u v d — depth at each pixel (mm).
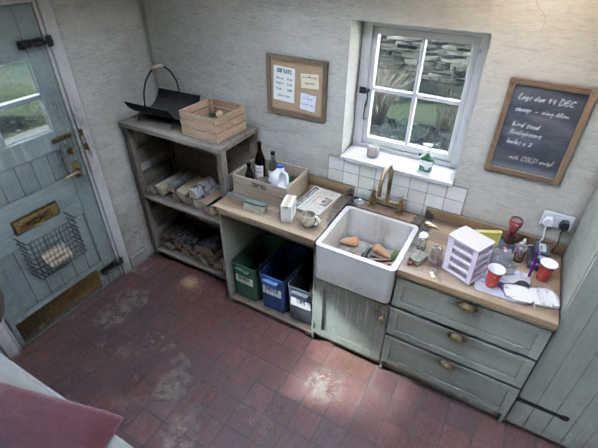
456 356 2229
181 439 2254
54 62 2361
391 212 2528
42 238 2627
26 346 2738
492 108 2012
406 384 2549
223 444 2234
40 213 2547
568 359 1917
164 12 2687
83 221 2862
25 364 2629
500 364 2117
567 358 1917
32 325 2730
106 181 2916
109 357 2679
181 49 2774
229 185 2720
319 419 2357
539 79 1855
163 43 2824
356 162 2515
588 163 1930
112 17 2596
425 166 2365
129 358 2676
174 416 2359
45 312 2789
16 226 2439
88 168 2757
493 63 1912
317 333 2740
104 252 3090
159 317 2965
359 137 2645
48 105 2406
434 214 2446
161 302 3084
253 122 2789
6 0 2066
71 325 2893
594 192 1969
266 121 2731
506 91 1945
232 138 2630
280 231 2380
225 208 2534
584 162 1936
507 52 1863
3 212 2356
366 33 2291
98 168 2803
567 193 2042
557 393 2048
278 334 2854
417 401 2457
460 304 2021
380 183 2249
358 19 2109
